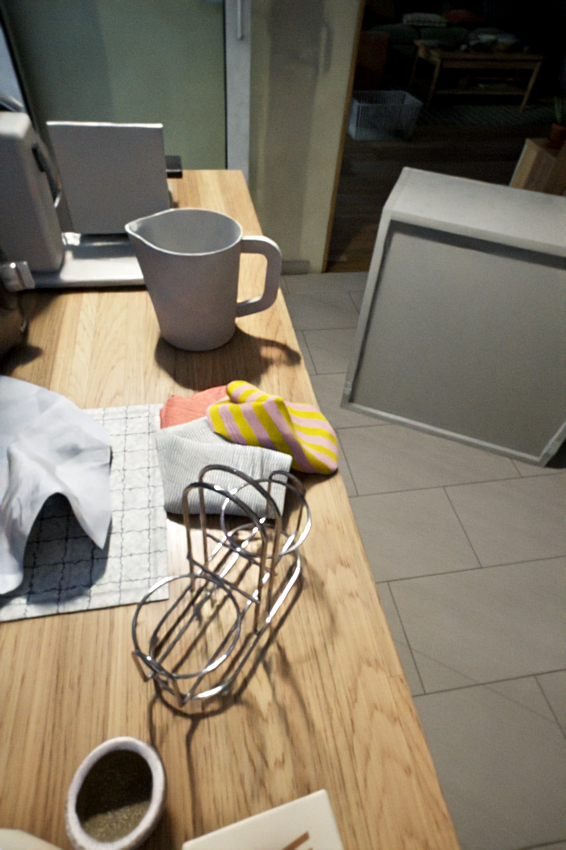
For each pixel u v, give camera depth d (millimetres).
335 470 518
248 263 796
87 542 441
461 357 1580
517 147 4170
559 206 1415
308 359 2079
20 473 425
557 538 1552
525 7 5454
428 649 1294
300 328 2225
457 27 5333
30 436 492
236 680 374
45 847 287
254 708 362
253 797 326
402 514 1579
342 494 498
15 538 409
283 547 453
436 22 5241
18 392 534
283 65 1880
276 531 310
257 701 365
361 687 376
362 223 2999
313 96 1971
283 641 396
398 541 1510
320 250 2471
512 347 1496
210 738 347
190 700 363
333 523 474
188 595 417
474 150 4058
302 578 434
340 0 1773
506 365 1544
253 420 478
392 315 1564
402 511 1587
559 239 1269
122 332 654
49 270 696
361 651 394
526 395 1592
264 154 2098
